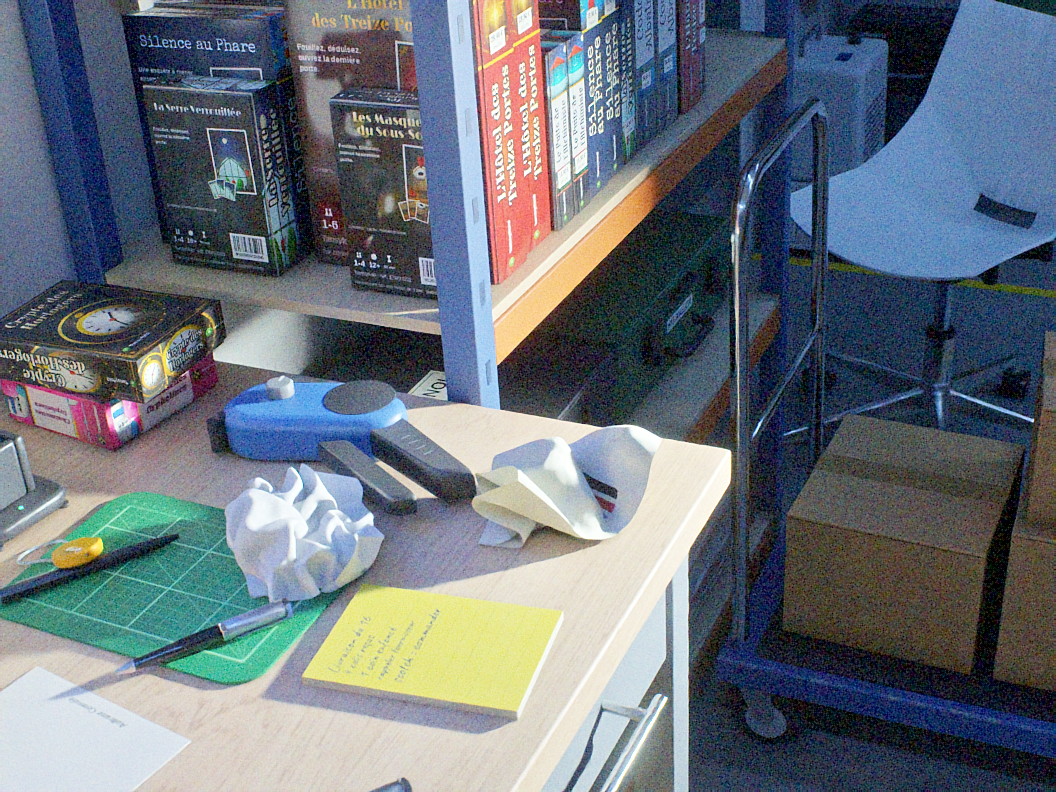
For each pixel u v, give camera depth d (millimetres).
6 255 1315
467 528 1075
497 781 836
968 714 1845
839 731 2070
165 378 1197
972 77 2570
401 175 1224
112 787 847
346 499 1100
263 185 1299
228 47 1293
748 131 3487
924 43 3883
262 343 1725
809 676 1933
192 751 874
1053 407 1714
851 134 3382
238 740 881
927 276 2250
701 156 1708
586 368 1725
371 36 1224
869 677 1917
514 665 919
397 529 1080
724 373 1968
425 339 1822
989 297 3326
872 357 3095
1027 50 2499
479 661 925
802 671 1943
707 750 2054
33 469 1192
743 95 1829
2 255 1311
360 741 874
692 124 1672
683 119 1689
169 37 1316
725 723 2102
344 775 848
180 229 1363
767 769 2011
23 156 1315
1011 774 1966
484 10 1183
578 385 1688
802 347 2095
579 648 941
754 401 2955
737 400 1806
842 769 2001
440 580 1019
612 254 2028
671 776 1270
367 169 1237
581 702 912
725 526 2249
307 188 1361
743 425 1823
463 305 1208
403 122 1198
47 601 1018
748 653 1985
